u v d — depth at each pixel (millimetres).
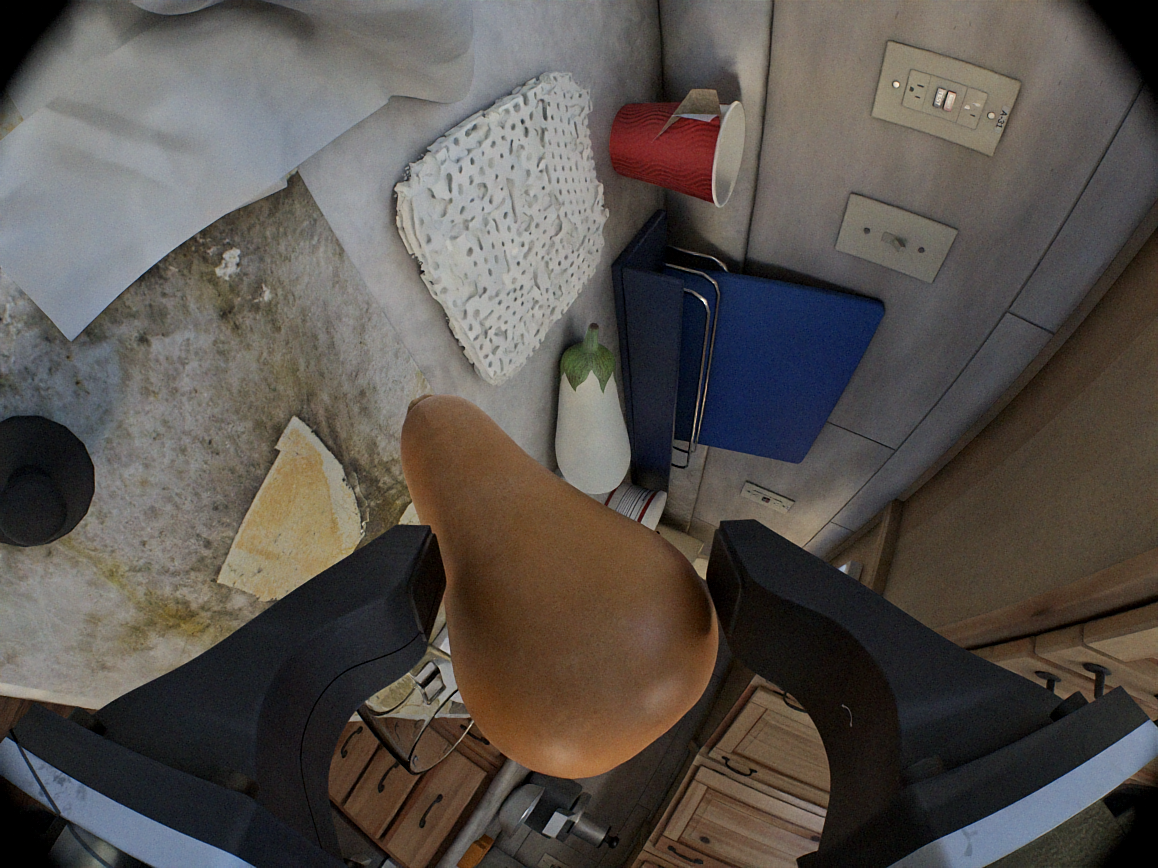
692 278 481
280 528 193
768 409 637
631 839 1320
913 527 587
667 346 462
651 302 420
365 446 229
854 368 505
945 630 351
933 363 436
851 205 354
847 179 339
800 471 769
